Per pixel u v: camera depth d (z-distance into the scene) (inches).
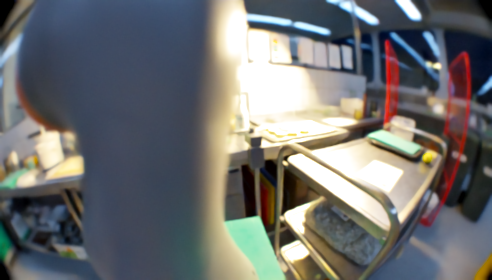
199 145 3.01
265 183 44.97
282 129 40.45
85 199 2.45
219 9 2.36
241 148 31.88
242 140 37.07
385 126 36.49
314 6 103.41
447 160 37.83
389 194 15.42
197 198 3.46
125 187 2.27
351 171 22.00
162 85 2.11
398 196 14.60
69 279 18.66
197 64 2.37
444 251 19.87
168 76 2.12
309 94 66.30
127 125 2.00
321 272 27.58
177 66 2.16
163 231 2.96
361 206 14.78
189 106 2.54
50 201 36.68
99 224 2.37
